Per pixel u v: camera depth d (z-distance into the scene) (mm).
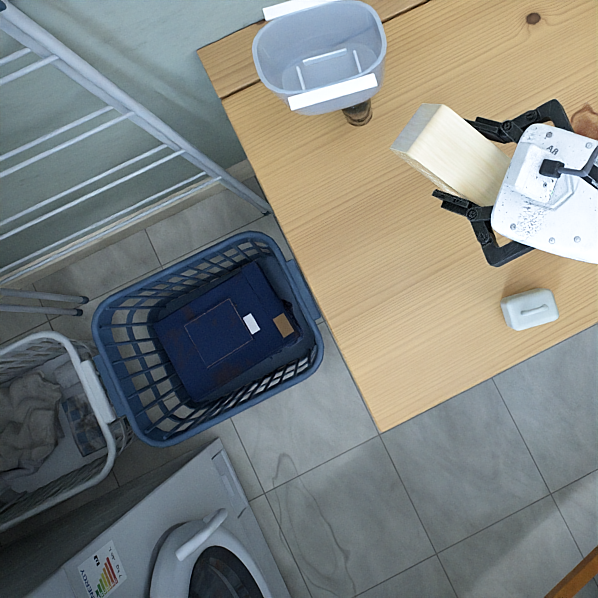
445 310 869
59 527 1318
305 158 896
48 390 1519
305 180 892
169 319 1496
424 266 877
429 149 576
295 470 1561
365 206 887
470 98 906
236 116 904
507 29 918
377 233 883
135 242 1634
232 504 1443
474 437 1568
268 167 895
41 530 1434
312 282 875
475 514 1546
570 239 511
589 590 1523
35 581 841
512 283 873
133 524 1048
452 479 1556
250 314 1496
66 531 1197
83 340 1554
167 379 1590
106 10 736
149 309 1612
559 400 1578
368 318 868
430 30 919
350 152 897
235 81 911
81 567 885
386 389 856
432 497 1551
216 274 1583
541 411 1575
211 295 1511
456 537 1539
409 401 854
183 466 1311
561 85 908
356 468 1561
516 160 481
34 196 1147
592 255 505
